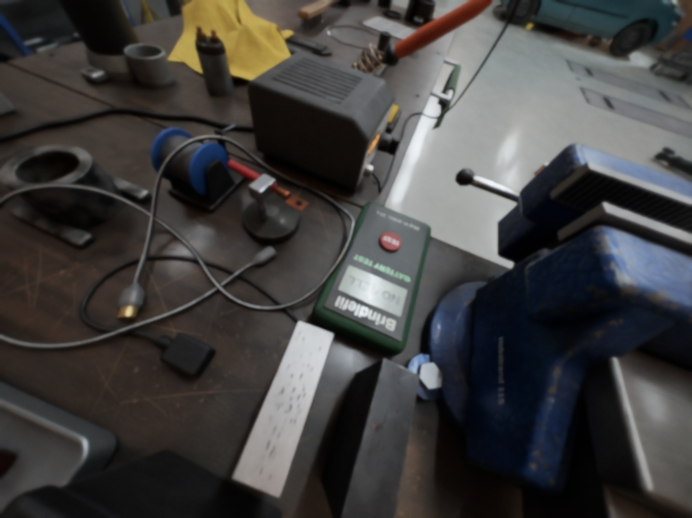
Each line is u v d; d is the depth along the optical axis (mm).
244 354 192
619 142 2875
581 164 149
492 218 1777
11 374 164
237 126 343
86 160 212
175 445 157
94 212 224
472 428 159
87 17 314
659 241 118
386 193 322
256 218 246
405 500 159
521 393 135
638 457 93
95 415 159
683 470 92
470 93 3001
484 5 265
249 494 146
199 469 146
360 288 204
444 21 285
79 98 333
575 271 120
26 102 312
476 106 2816
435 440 180
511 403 138
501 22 5575
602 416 108
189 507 107
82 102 329
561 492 114
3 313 182
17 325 180
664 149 2632
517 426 129
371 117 255
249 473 99
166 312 200
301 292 228
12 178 191
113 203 236
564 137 2720
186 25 497
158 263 222
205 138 224
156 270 218
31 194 190
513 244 214
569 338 121
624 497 103
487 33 4804
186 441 159
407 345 216
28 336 177
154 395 169
